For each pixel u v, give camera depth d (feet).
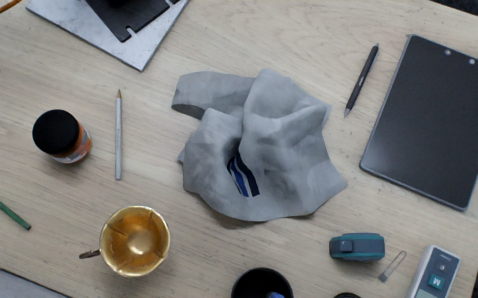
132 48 2.695
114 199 2.530
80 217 2.509
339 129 2.617
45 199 2.530
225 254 2.465
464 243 2.477
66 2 2.761
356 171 2.564
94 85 2.676
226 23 2.762
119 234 2.318
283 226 2.497
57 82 2.680
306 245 2.475
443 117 2.597
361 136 2.608
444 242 2.478
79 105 2.649
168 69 2.698
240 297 2.404
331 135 2.609
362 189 2.541
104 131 2.615
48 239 2.483
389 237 2.484
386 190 2.540
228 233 2.489
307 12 2.778
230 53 2.720
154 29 2.722
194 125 2.623
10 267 2.451
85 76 2.689
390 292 2.421
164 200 2.529
